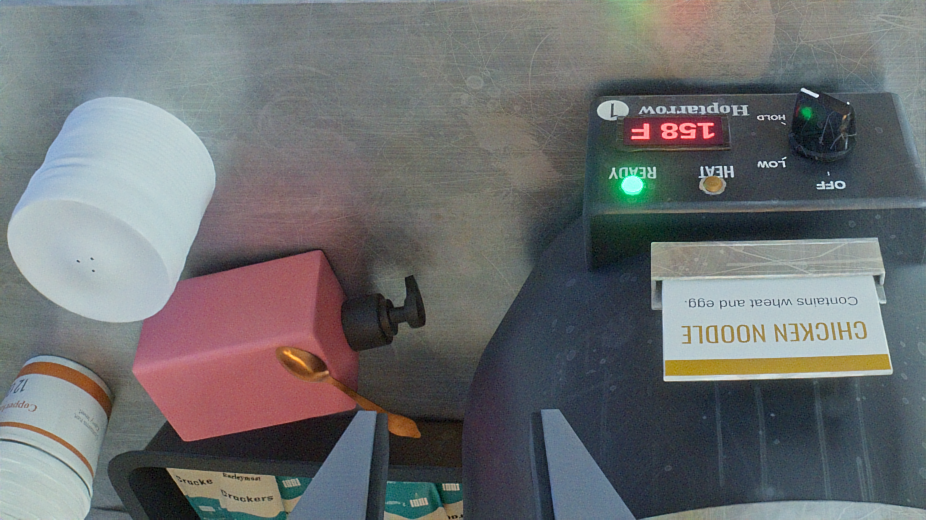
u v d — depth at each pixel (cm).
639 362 51.6
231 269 71.5
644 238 56.2
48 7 61.3
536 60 63.9
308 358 65.9
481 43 63.2
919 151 68.3
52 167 60.2
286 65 63.8
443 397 80.6
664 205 55.3
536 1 61.8
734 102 62.0
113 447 85.0
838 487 45.8
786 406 48.6
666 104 61.9
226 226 70.8
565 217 70.6
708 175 57.0
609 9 62.1
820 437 47.5
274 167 68.1
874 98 62.3
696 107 61.6
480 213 70.3
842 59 64.3
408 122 66.2
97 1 61.2
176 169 63.7
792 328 49.1
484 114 66.0
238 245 71.8
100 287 61.6
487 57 63.7
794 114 58.5
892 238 56.7
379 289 74.1
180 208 62.9
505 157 67.8
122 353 78.2
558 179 68.9
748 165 57.7
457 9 61.9
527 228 71.1
